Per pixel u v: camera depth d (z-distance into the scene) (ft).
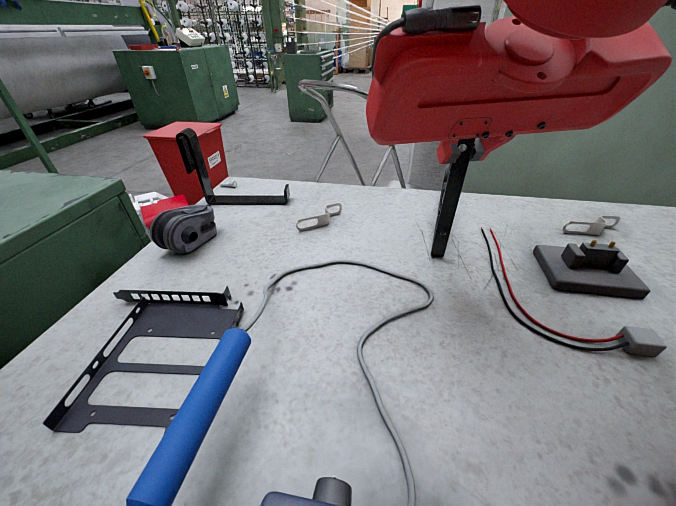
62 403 0.716
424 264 1.179
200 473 0.630
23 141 12.265
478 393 0.764
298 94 13.678
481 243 1.290
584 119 0.783
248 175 9.290
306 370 0.818
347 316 0.970
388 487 0.609
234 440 0.680
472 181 5.889
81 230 1.307
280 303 1.017
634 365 0.824
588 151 5.213
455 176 0.991
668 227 1.382
